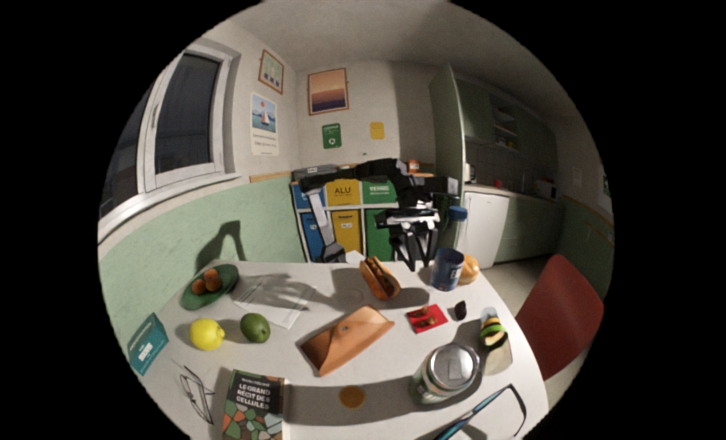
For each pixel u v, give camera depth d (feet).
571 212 2.283
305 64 3.099
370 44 2.227
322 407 0.455
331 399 0.501
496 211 3.599
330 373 0.644
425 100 3.890
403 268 1.483
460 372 0.310
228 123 1.882
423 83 3.524
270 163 3.533
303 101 4.239
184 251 1.351
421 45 1.886
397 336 0.840
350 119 4.561
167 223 1.034
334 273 1.499
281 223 4.292
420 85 3.594
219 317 0.920
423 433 0.267
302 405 0.453
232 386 0.404
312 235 5.428
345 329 0.833
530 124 2.328
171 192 0.962
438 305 1.012
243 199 2.701
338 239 5.416
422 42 1.706
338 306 1.115
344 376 0.628
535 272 3.639
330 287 1.317
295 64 2.943
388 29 1.356
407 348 0.752
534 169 3.923
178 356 0.412
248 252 2.889
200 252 1.667
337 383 0.589
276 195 3.977
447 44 1.398
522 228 3.720
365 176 1.128
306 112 4.466
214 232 1.982
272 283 1.372
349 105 4.302
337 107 4.336
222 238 2.172
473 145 4.346
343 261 2.068
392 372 0.628
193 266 1.503
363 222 4.951
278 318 0.993
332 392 0.539
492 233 3.919
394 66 3.290
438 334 0.795
